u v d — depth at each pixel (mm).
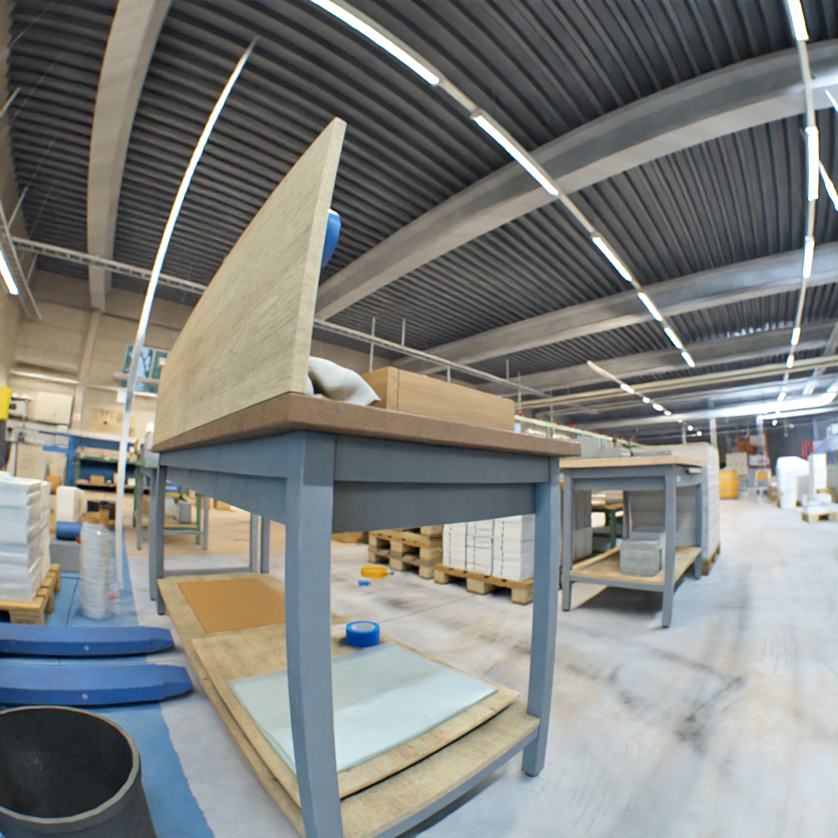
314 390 578
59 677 684
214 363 714
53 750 298
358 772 522
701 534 2445
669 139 3233
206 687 769
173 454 1306
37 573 1139
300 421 404
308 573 426
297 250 456
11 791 174
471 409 754
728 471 10008
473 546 2569
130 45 1920
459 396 732
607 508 3173
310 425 415
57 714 333
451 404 714
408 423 515
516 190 4715
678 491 2749
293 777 482
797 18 1302
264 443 555
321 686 410
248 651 964
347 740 590
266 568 2004
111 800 221
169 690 884
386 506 577
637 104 3404
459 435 585
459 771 573
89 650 951
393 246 6575
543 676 774
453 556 2672
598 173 3941
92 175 3366
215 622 1205
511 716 771
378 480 523
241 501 728
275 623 1292
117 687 765
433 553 2875
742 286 6356
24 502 1041
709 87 2840
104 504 1667
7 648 713
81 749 334
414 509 616
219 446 760
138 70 2561
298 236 465
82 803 284
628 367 12605
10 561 950
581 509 2974
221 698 736
